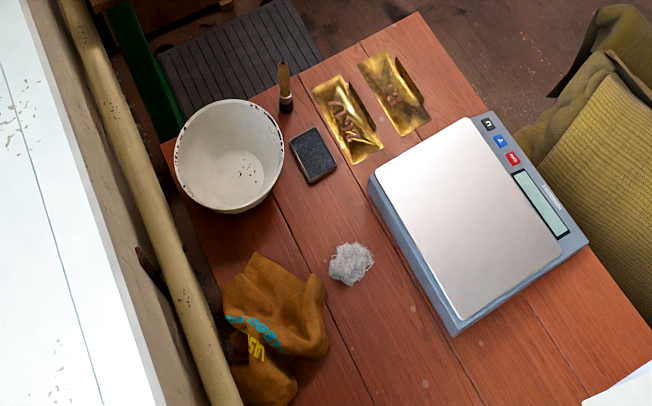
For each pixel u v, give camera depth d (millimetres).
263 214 1048
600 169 1275
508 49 2196
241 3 2287
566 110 1334
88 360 393
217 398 819
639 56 1499
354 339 949
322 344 900
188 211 1049
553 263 946
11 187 450
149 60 1397
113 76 1200
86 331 401
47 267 422
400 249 1020
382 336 952
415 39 1231
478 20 2258
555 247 933
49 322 404
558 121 1365
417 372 927
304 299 918
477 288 901
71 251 427
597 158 1264
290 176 1083
